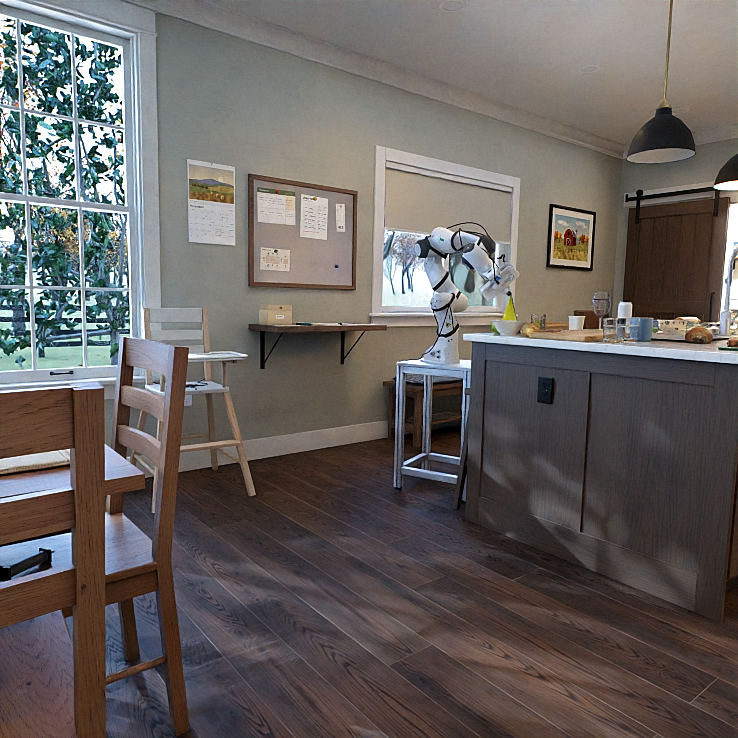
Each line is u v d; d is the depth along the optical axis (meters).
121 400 1.624
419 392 4.278
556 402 2.458
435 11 3.410
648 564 2.176
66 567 0.771
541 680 1.666
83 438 0.728
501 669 1.712
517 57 4.024
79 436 0.725
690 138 2.463
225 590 2.144
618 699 1.592
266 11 3.448
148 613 1.979
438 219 4.718
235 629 1.893
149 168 3.298
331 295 4.165
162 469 1.348
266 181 3.754
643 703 1.577
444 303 3.160
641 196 6.111
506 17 3.465
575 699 1.588
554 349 2.442
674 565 2.104
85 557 0.760
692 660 1.774
